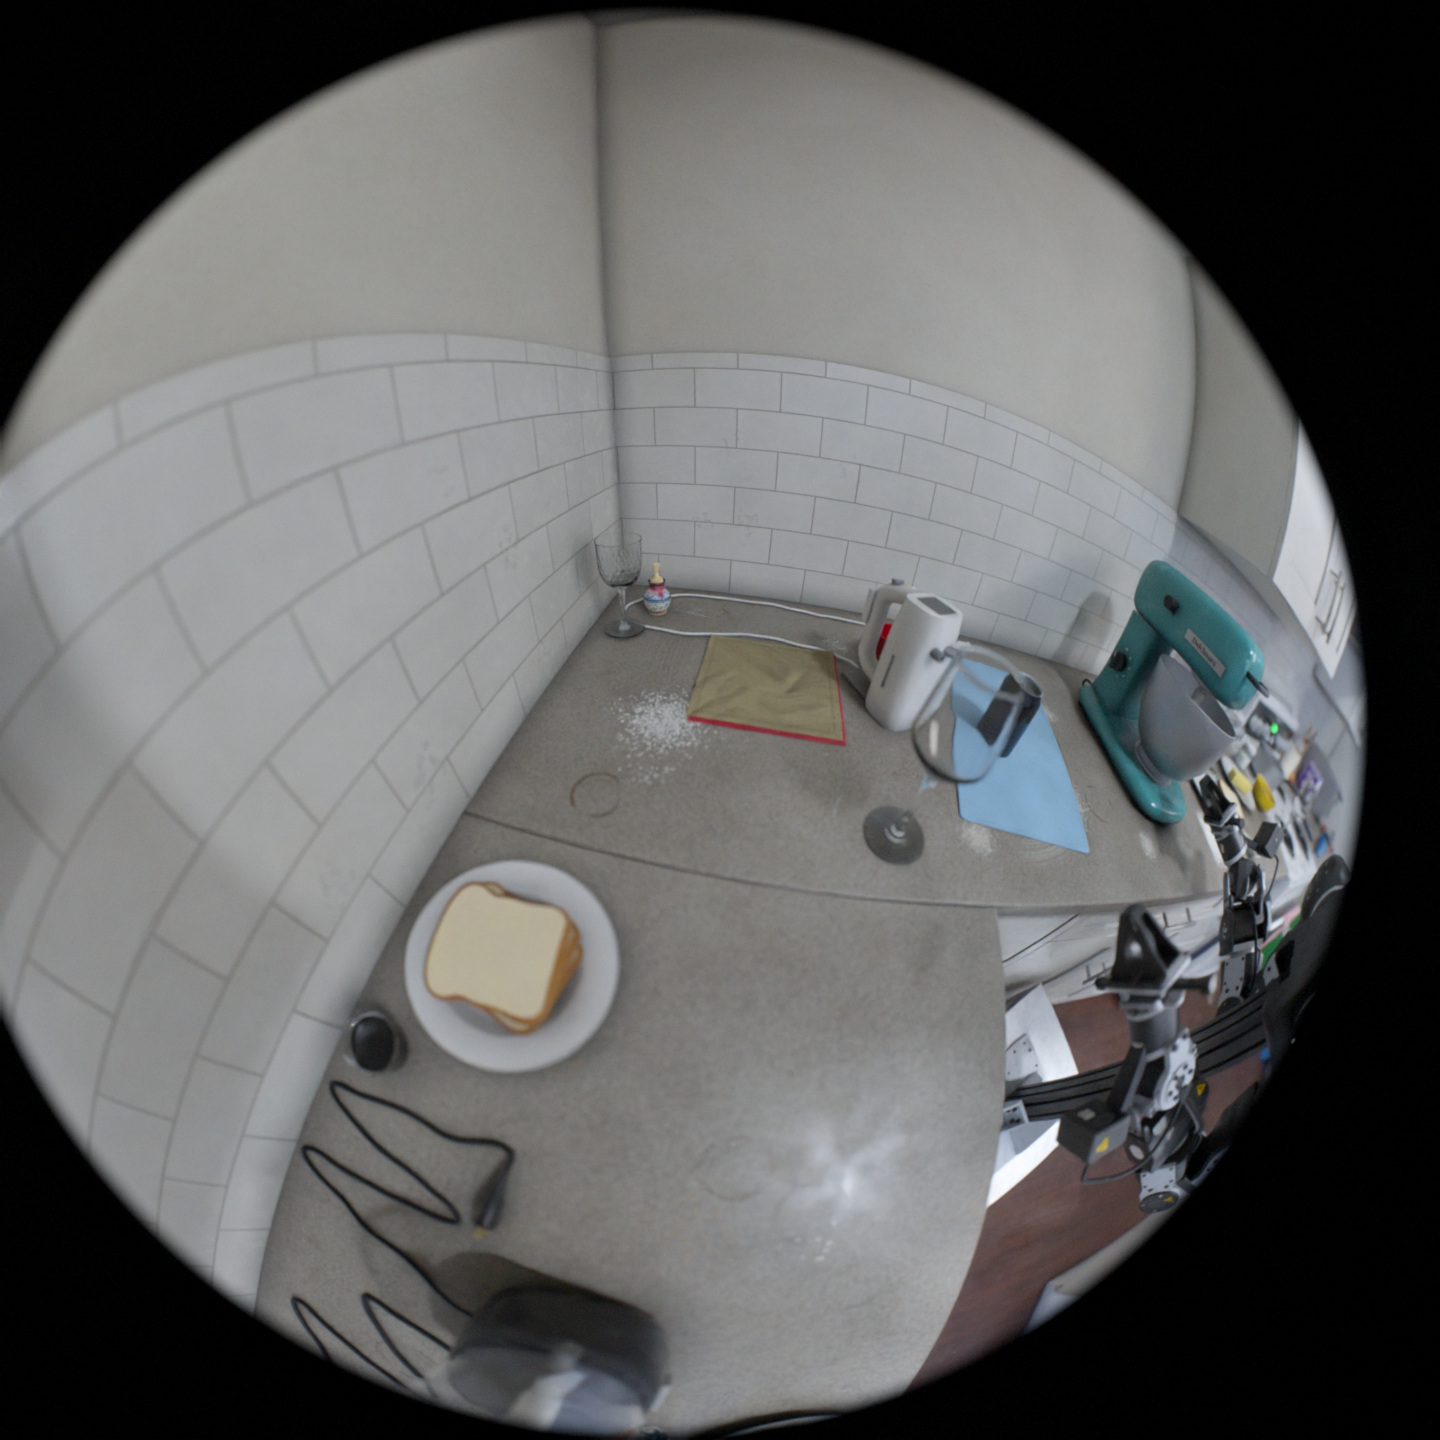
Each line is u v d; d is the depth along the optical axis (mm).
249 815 182
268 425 133
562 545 569
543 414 428
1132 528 377
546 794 459
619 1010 287
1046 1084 297
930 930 310
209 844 148
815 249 321
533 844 411
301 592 205
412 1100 208
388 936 320
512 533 442
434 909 334
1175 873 242
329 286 110
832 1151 179
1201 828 265
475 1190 155
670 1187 171
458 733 417
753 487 662
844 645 673
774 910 349
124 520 64
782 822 421
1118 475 334
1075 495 419
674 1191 168
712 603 791
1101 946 388
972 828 387
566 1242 128
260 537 161
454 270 199
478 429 330
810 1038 257
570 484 547
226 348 74
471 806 447
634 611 773
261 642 182
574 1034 258
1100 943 381
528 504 458
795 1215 140
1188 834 272
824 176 194
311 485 185
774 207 275
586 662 651
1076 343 219
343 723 264
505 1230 130
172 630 115
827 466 595
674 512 736
